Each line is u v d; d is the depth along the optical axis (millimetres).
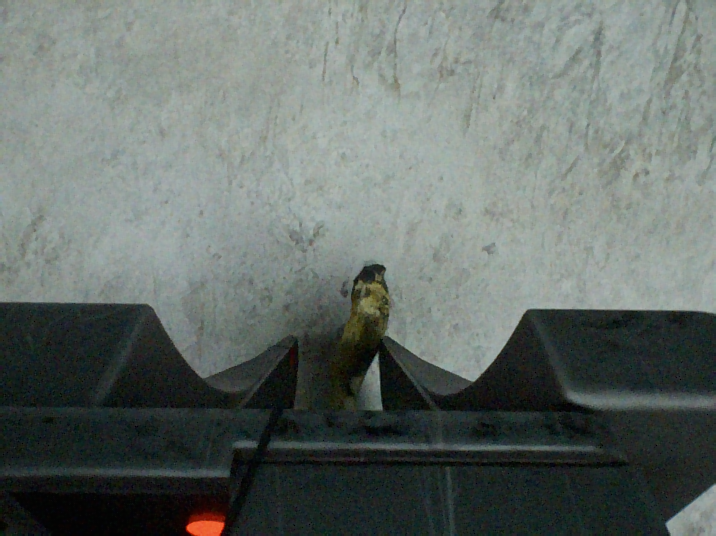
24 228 154
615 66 180
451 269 175
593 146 181
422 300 174
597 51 179
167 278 161
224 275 164
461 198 174
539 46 176
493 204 176
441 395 80
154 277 161
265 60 162
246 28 161
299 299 168
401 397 113
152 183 159
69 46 154
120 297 159
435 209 173
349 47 166
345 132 167
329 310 169
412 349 174
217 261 163
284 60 163
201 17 159
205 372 164
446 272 175
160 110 158
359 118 168
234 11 160
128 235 159
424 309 174
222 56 160
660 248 186
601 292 184
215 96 161
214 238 163
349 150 168
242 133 162
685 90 185
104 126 156
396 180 171
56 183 155
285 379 129
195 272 162
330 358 170
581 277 182
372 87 168
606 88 180
